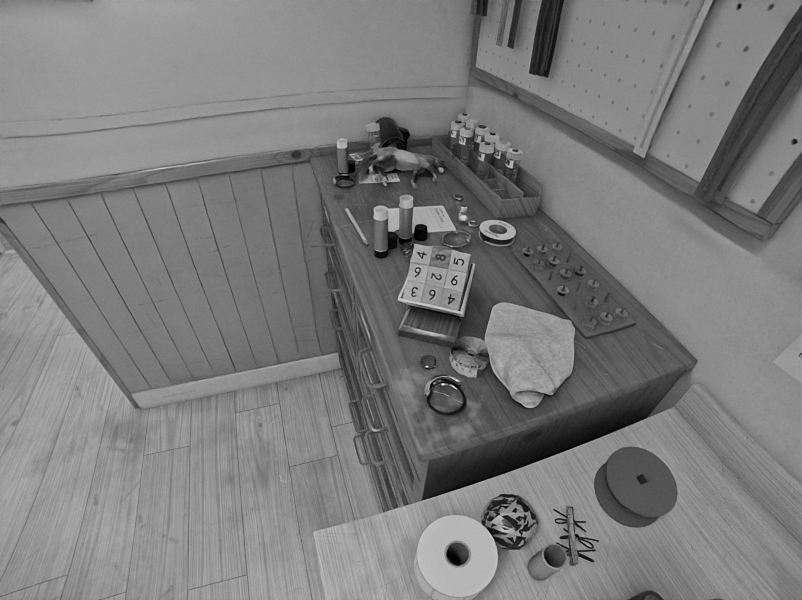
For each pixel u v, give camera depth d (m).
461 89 1.093
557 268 0.717
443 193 0.928
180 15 0.783
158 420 1.500
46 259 1.024
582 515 0.484
